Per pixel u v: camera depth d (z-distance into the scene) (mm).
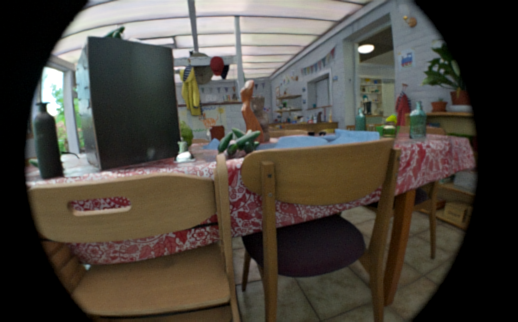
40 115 419
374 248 588
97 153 502
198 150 849
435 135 852
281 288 984
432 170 653
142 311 378
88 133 576
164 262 541
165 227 356
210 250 594
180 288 443
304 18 2494
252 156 443
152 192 319
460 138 710
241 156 605
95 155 534
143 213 329
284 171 435
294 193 449
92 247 449
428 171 648
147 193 316
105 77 502
